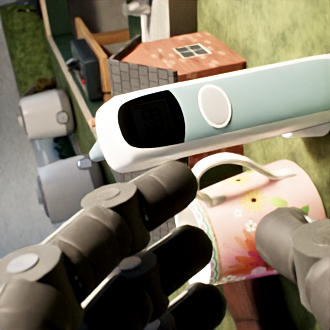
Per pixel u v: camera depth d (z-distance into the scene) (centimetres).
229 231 34.4
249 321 49.4
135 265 14.4
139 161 25.2
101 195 13.7
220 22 44.8
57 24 210.6
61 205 135.6
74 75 176.9
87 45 159.1
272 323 44.8
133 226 13.4
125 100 25.5
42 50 223.0
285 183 36.0
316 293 12.0
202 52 43.8
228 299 52.6
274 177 35.9
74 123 178.1
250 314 48.4
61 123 174.9
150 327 15.3
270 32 37.0
